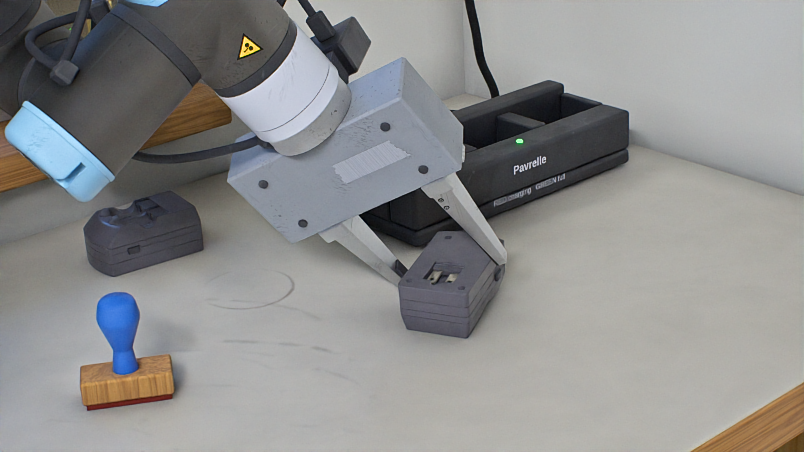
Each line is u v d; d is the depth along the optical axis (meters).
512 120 1.156
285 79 0.804
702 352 0.886
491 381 0.865
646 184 1.146
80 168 0.760
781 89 1.110
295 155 0.852
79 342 0.938
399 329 0.934
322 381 0.875
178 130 1.142
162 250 1.045
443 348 0.907
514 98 1.183
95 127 0.751
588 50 1.258
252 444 0.812
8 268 1.053
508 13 1.323
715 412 0.820
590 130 1.138
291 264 1.036
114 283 1.020
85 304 0.990
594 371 0.871
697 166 1.177
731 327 0.915
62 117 0.748
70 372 0.901
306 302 0.977
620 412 0.825
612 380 0.860
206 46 0.774
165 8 0.761
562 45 1.281
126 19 0.762
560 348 0.900
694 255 1.018
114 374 0.854
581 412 0.827
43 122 0.748
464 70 1.395
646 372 0.867
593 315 0.939
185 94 0.785
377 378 0.875
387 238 1.071
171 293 1.000
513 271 1.007
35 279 1.032
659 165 1.183
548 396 0.846
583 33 1.256
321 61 0.824
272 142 0.841
